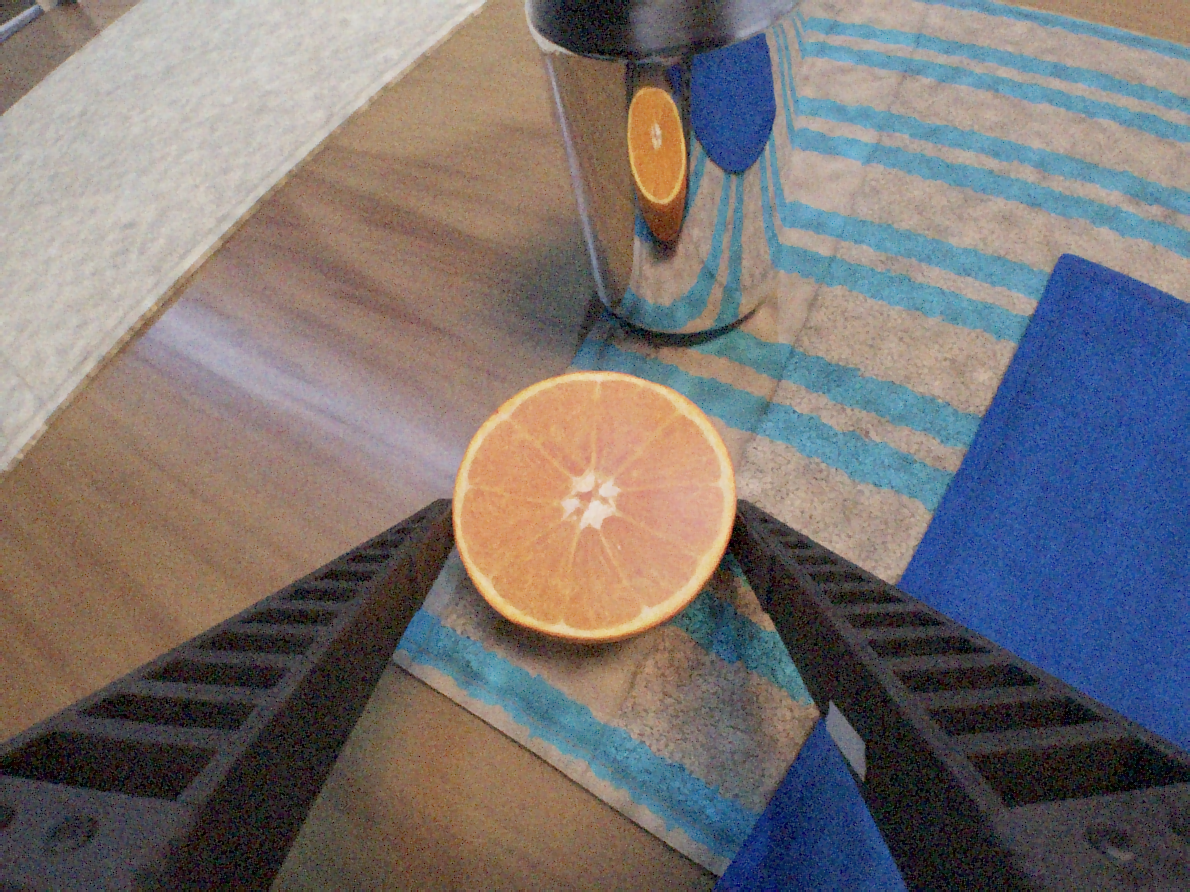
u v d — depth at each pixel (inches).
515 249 9.67
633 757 6.06
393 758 6.62
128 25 17.90
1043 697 2.75
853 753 3.21
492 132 11.16
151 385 9.94
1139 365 6.66
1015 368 7.01
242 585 7.92
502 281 9.41
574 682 6.49
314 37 14.18
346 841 6.30
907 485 6.75
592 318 8.78
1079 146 8.45
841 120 9.49
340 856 6.24
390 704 6.89
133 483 9.07
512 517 6.08
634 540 5.77
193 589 8.03
